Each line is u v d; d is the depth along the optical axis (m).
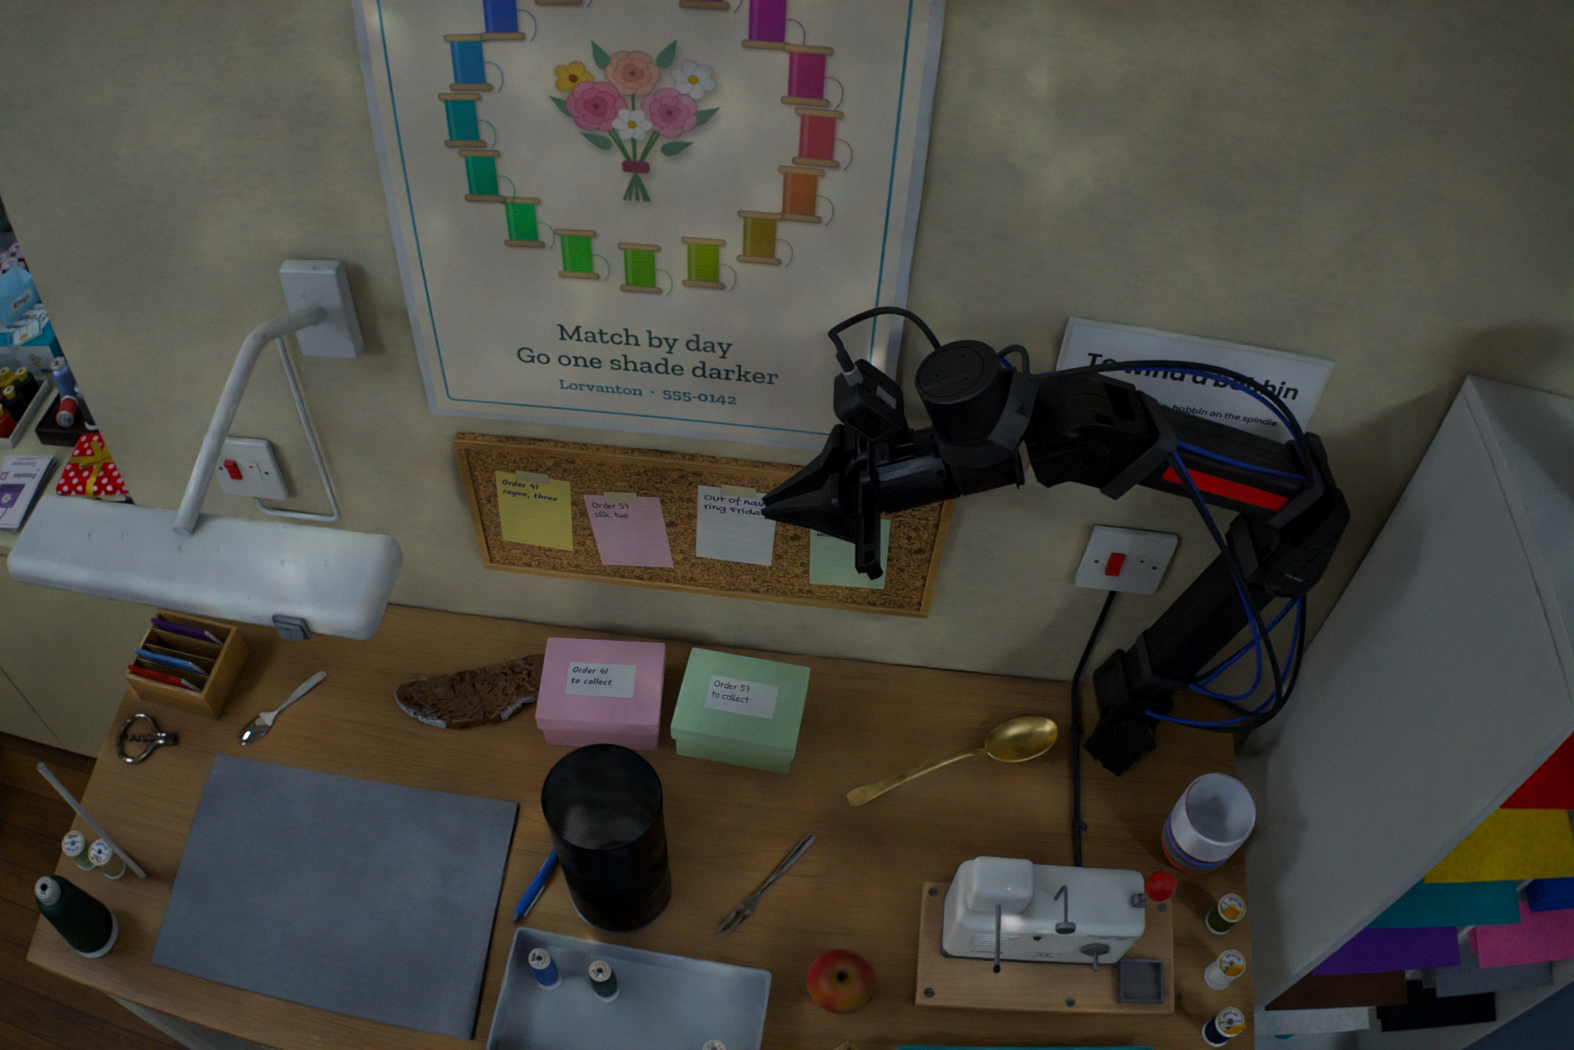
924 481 0.836
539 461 1.060
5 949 1.686
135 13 0.713
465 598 1.266
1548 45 0.597
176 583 0.716
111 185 0.849
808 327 0.906
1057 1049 0.956
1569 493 0.750
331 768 1.141
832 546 1.105
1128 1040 0.980
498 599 1.259
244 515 1.198
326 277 0.888
